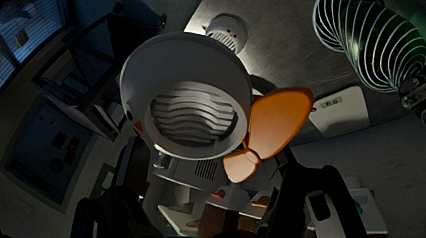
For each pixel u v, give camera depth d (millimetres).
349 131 372
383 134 295
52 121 1831
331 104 310
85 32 743
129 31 1039
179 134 97
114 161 1509
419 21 70
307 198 67
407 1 72
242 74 70
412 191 157
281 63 284
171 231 1084
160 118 84
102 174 1365
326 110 334
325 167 59
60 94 535
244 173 90
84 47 706
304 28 204
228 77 57
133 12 1040
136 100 58
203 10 227
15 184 626
